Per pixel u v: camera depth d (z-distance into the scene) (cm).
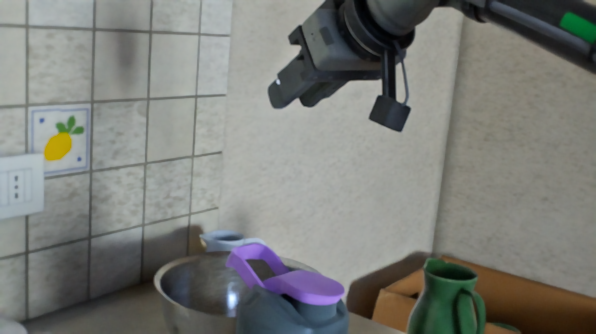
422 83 179.2
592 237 177.4
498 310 180.4
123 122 102.3
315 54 59.8
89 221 101.4
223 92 118.4
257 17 123.0
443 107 192.3
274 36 127.8
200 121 115.2
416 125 181.3
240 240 108.1
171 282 89.4
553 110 179.4
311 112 142.1
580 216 178.6
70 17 91.7
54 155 93.9
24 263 93.6
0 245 90.2
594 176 175.3
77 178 97.7
